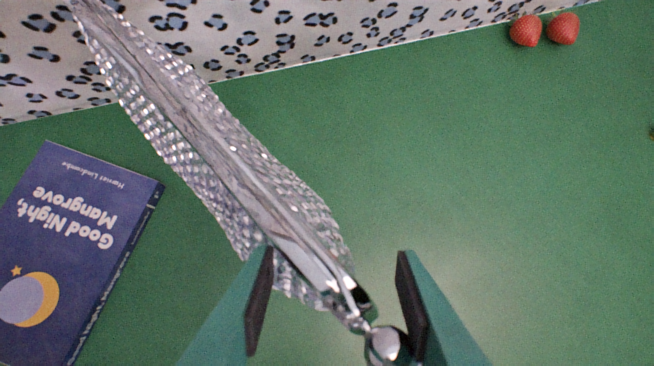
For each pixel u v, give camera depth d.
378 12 0.392
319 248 0.098
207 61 0.396
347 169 0.410
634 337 0.370
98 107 0.422
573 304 0.377
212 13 0.331
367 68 0.449
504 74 0.453
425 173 0.412
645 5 0.491
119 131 0.414
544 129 0.433
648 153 0.429
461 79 0.449
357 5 0.372
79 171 0.377
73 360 0.341
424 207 0.401
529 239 0.395
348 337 0.360
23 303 0.339
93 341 0.352
